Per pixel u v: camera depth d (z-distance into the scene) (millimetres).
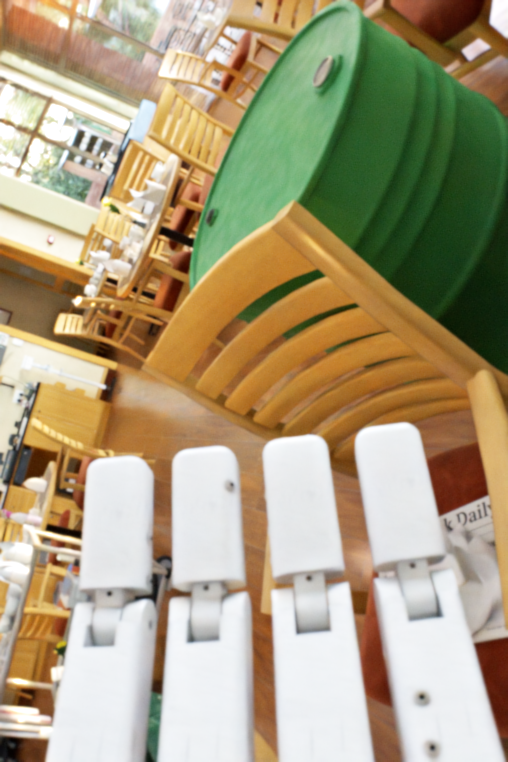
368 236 761
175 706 85
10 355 6577
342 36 788
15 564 2651
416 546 99
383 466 109
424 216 762
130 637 96
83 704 87
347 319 667
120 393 6290
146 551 111
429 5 1415
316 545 102
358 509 1805
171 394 4307
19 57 6869
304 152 773
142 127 6944
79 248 7082
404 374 740
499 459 570
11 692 6116
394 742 1320
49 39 6344
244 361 854
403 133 722
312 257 574
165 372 915
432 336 612
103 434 6483
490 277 836
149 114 7004
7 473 6025
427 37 1381
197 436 3458
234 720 82
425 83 758
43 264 7084
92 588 104
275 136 929
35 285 8506
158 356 893
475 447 856
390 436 112
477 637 698
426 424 1643
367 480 109
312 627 96
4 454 6428
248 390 902
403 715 80
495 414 595
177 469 115
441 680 82
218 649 92
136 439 4895
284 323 749
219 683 87
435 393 754
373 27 756
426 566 99
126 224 4979
